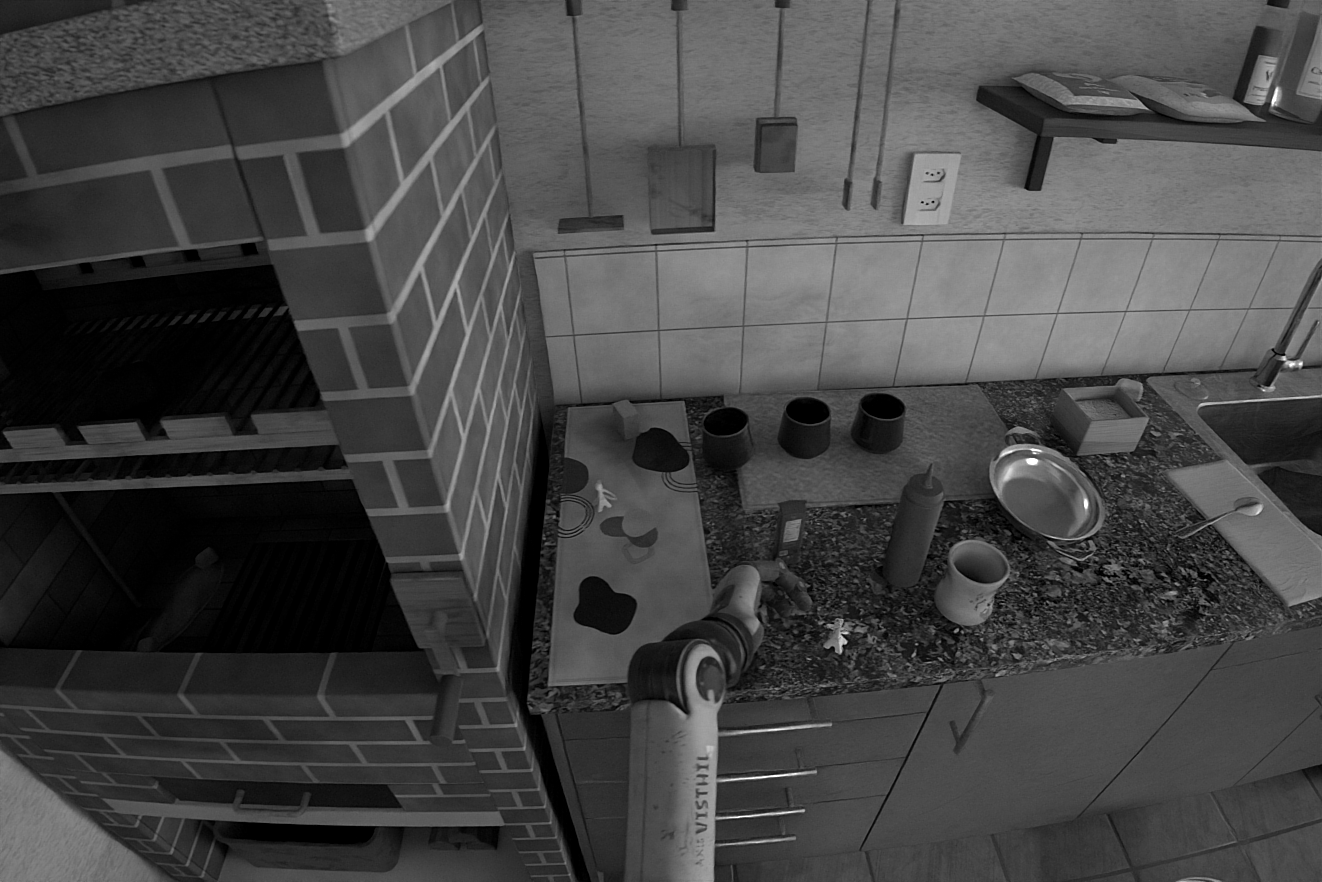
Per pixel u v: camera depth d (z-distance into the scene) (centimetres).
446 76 70.3
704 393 130.1
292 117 42.3
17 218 44.5
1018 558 96.1
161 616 117.9
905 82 98.0
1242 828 138.0
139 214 45.3
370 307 51.1
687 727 55.6
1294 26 91.1
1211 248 114.5
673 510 107.1
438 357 64.3
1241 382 127.9
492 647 78.8
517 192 106.2
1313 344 128.6
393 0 47.5
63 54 36.6
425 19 62.6
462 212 76.1
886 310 120.7
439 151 67.1
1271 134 82.9
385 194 51.3
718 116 100.5
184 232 46.4
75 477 71.5
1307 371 130.1
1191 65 95.7
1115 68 96.4
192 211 45.5
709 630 62.9
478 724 88.6
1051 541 93.0
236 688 84.5
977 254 114.5
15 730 91.0
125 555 118.4
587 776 103.3
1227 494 103.1
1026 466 108.6
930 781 112.1
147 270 100.6
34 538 97.0
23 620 93.0
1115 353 128.2
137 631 115.2
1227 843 135.8
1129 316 123.1
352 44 39.9
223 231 46.6
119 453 64.9
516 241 111.2
